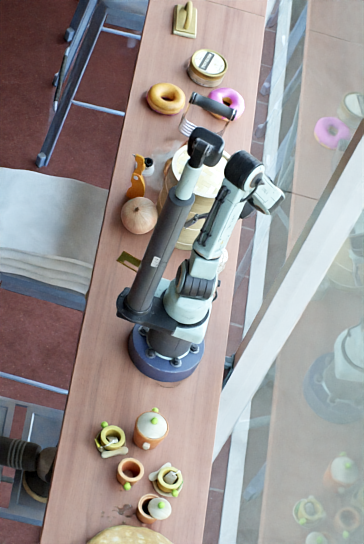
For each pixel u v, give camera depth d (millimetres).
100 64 5035
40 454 3044
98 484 2820
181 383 3022
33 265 3416
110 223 3233
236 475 3994
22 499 3095
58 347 4265
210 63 3573
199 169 2494
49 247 3405
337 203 2610
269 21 5213
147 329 3015
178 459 2906
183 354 3002
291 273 2803
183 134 3450
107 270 3150
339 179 2554
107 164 4757
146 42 3625
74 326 4327
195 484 2880
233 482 3977
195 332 2885
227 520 3897
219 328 3137
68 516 2758
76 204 3504
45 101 4855
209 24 3733
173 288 2859
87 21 4625
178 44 3653
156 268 2727
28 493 3090
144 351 2989
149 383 3000
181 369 2987
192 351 3020
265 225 4591
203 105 3364
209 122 3511
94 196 3530
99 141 4810
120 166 3345
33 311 4319
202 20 3735
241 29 3755
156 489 2836
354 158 2502
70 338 4296
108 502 2801
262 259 4501
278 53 5111
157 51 3616
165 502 2772
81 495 2794
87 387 2952
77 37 4676
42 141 4741
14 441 3060
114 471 2848
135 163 3363
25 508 3081
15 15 5073
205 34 3704
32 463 3036
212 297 2875
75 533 2739
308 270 2788
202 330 2891
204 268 2767
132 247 3208
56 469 2814
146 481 2854
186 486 2872
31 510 3082
